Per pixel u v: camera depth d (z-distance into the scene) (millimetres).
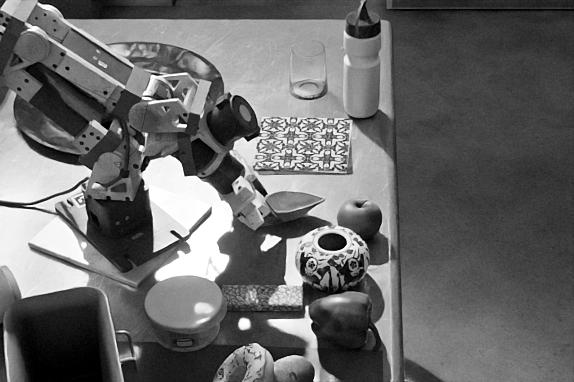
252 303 1459
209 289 1429
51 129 1859
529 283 2774
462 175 3168
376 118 1840
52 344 1338
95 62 1425
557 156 3221
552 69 3628
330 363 1380
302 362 1319
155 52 2052
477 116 3419
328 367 1374
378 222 1553
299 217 1629
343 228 1499
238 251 1572
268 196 1628
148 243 1566
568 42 3770
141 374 1381
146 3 4161
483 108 3455
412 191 3118
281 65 2002
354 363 1378
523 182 3125
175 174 1737
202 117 1455
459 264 2848
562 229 2943
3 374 1394
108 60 1445
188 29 2136
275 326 1441
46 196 1706
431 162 3229
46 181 1739
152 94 1437
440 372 2540
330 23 2125
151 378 1375
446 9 4016
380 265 1530
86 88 1426
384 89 1915
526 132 3332
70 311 1318
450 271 2828
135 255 1545
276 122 1840
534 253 2869
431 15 3984
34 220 1657
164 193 1680
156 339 1433
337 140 1786
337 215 1570
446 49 3774
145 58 2044
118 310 1482
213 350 1409
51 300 1308
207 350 1410
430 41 3826
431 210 3041
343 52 2029
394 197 1665
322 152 1760
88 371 1377
